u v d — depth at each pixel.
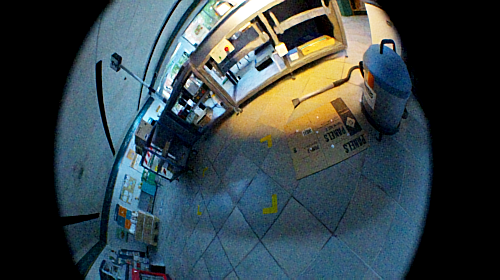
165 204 2.453
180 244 1.286
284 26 0.569
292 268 0.449
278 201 0.680
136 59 1.726
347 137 0.478
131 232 1.729
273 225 0.638
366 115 0.337
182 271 1.043
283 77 1.099
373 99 0.232
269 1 0.394
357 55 0.444
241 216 0.823
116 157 3.059
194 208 1.325
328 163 0.532
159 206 3.013
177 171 1.750
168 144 1.438
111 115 1.823
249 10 0.484
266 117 1.041
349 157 0.445
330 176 0.508
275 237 0.597
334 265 0.308
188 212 1.404
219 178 1.184
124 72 1.489
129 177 3.586
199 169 1.600
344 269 0.257
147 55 2.245
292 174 0.682
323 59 0.767
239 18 0.548
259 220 0.715
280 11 0.676
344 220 0.372
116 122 2.419
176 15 1.800
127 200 3.234
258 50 2.000
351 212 0.357
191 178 1.700
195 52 0.778
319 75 0.758
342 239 0.341
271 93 1.131
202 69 0.913
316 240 0.437
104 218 1.823
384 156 0.263
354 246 0.275
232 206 0.920
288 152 0.758
